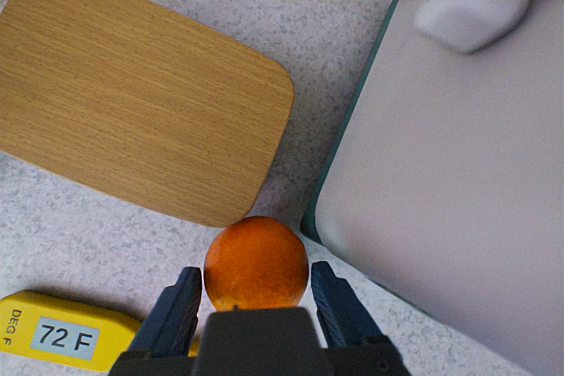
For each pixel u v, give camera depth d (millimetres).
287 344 58
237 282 139
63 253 201
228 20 225
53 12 150
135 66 153
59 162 145
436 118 74
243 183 155
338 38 234
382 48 167
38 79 147
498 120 52
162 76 154
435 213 60
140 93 152
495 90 57
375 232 87
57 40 150
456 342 227
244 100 158
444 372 224
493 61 61
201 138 154
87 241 203
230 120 156
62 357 182
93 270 202
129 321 194
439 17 61
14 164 201
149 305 204
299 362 54
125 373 74
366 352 81
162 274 207
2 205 199
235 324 65
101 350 184
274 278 140
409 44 122
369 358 78
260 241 148
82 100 149
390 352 80
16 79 146
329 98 230
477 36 61
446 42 66
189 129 154
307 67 230
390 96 117
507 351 50
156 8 156
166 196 150
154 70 154
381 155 100
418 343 224
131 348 94
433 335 225
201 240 211
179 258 209
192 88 155
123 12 154
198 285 154
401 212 73
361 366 76
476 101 61
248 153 156
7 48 147
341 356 79
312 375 51
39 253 199
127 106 151
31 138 145
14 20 148
